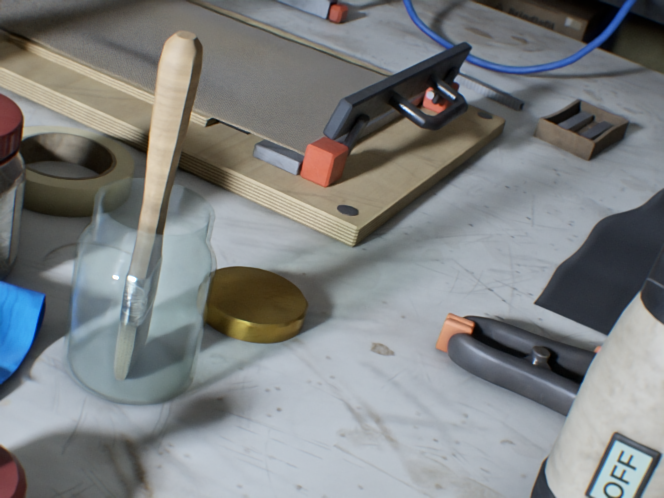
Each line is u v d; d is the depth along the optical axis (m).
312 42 1.261
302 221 0.829
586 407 0.528
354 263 0.796
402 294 0.771
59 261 0.701
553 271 0.863
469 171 1.013
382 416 0.634
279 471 0.568
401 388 0.664
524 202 0.977
